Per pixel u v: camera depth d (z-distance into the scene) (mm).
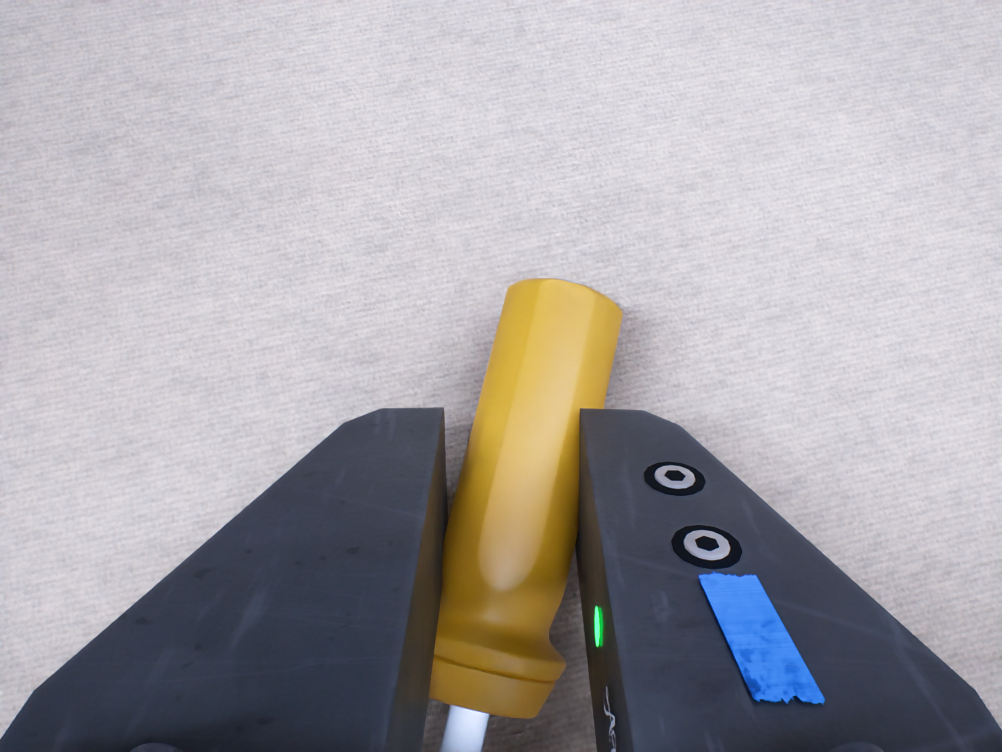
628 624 83
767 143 166
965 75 171
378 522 99
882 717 73
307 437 148
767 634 82
